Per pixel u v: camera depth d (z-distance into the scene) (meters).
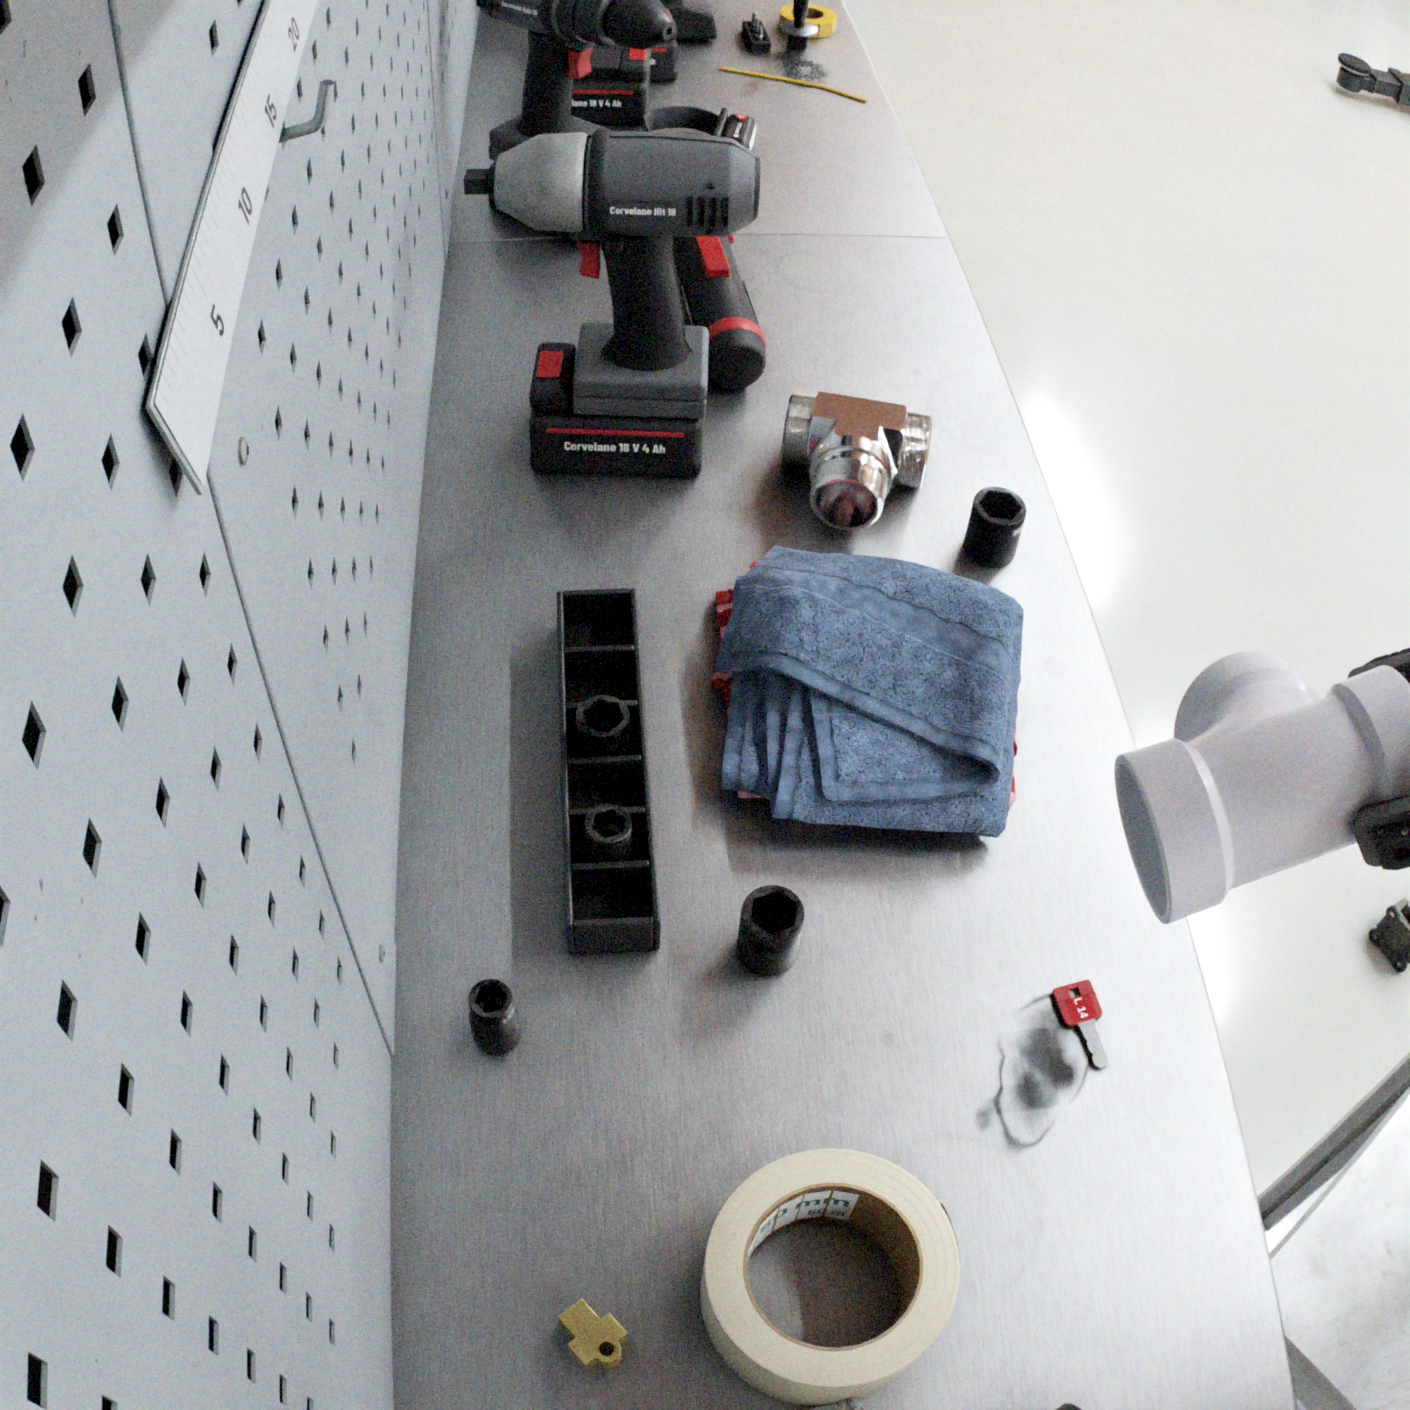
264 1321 0.362
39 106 0.224
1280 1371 0.567
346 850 0.573
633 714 0.778
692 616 0.854
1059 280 2.773
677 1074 0.669
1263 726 0.410
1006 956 0.715
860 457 0.874
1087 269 2.810
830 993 0.699
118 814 0.287
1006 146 3.148
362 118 0.634
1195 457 2.434
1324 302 2.828
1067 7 3.831
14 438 0.289
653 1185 0.632
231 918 0.381
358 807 0.620
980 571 0.888
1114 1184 0.634
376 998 0.626
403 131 0.798
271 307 0.450
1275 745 0.400
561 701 0.771
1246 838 0.395
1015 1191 0.633
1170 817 0.395
